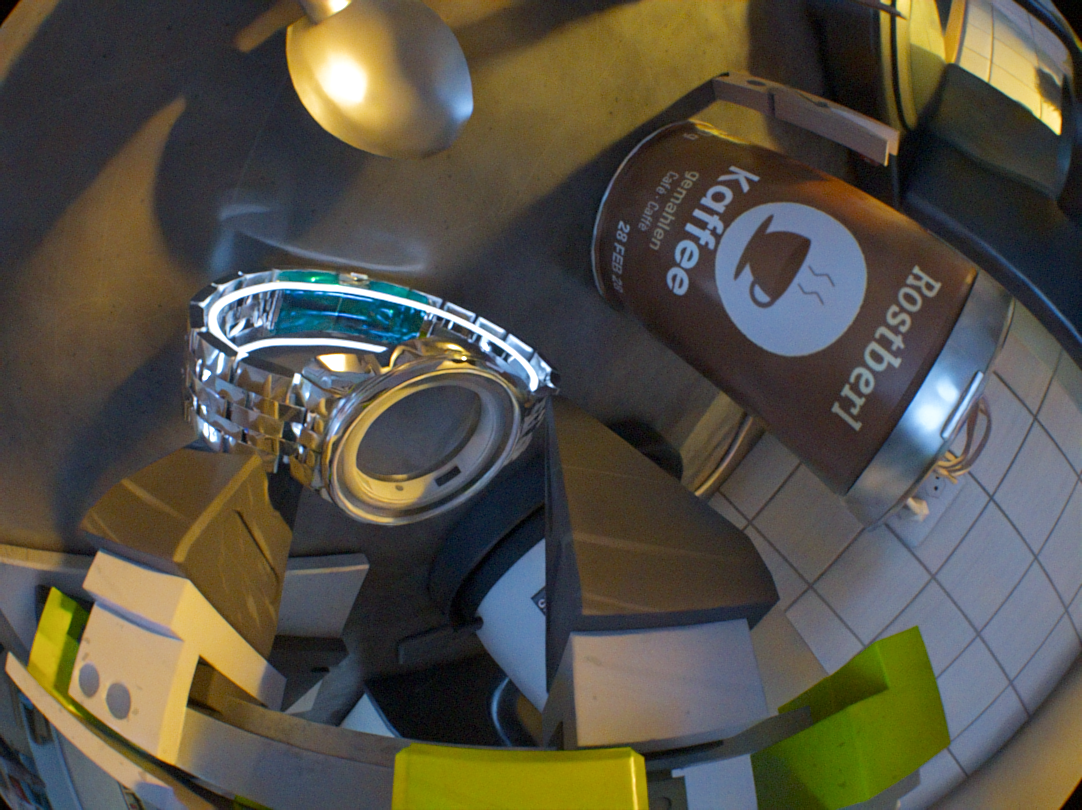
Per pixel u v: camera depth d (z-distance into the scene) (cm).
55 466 7.9
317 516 16.5
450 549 22.1
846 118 9.8
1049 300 12.2
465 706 33.1
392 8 6.8
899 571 32.4
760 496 44.2
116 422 9.1
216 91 6.2
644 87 12.2
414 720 29.2
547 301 16.3
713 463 40.2
